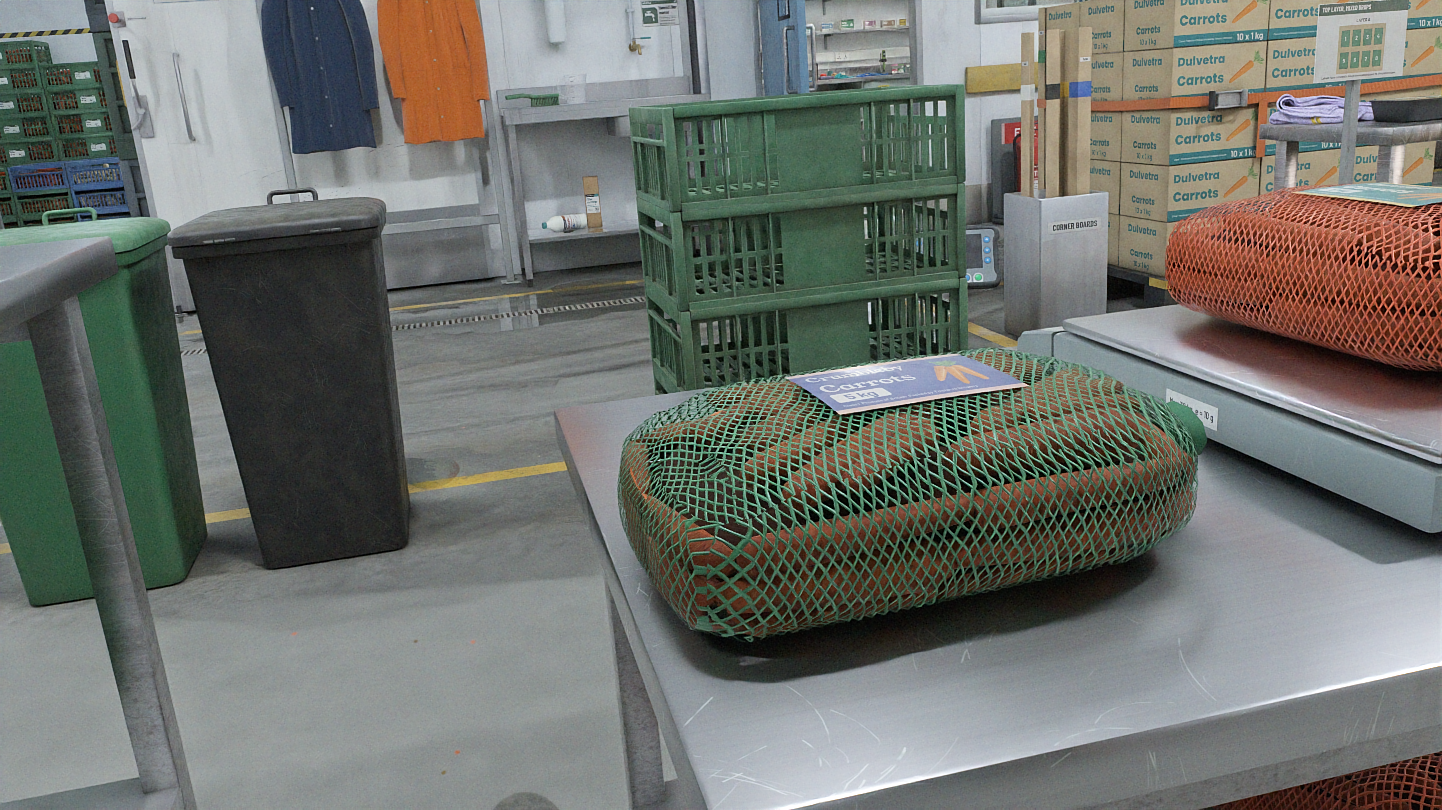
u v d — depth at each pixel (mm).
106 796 1242
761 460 666
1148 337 1067
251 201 5751
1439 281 823
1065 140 3893
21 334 1115
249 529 2693
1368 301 867
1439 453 730
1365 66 2558
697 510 649
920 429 680
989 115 6692
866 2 10867
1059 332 1185
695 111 2054
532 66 6005
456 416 3524
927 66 6526
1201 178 3991
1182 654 636
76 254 1059
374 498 2444
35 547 2302
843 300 2214
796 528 639
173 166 5624
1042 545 680
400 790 1619
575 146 6162
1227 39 3878
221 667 2024
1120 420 703
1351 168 2621
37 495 2273
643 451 800
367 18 5667
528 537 2512
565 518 2608
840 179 2161
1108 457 687
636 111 2313
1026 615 694
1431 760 997
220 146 5652
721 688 638
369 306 2324
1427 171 4209
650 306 2514
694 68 6350
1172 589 713
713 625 656
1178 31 3827
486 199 6120
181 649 2105
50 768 1744
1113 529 697
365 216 2263
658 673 660
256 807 1605
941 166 2307
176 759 1249
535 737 1726
